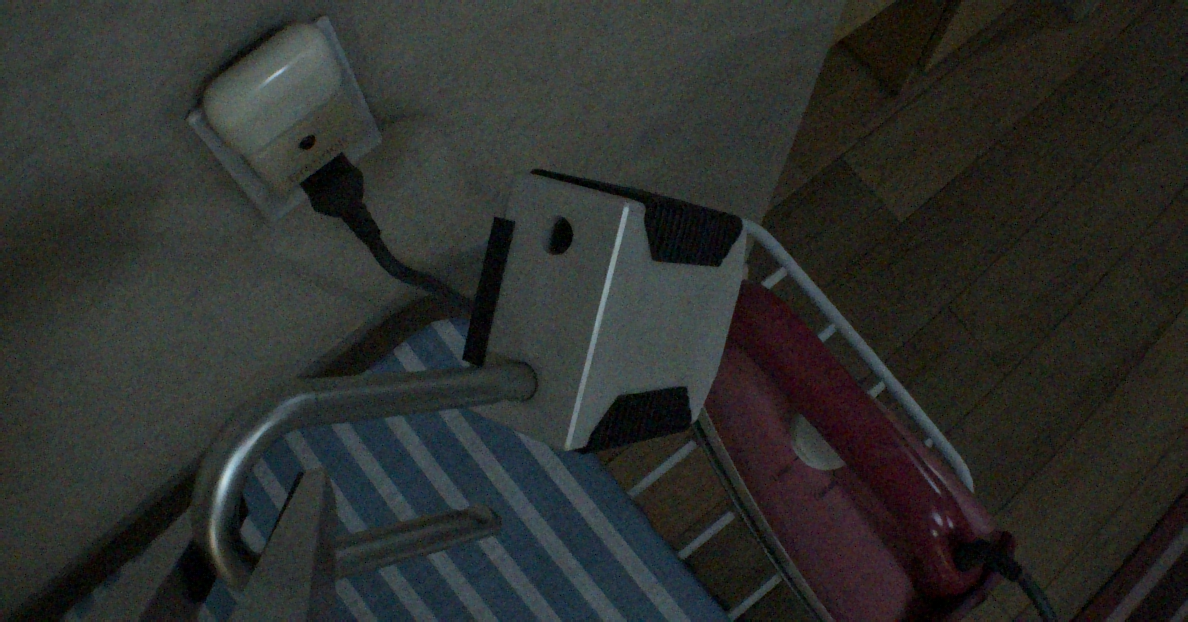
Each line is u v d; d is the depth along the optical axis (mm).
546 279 210
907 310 1546
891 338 1534
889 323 1541
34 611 634
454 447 610
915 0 1418
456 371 192
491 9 456
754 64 767
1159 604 1408
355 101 432
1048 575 1432
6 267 345
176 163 381
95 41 292
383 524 596
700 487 1473
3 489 472
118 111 329
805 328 502
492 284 216
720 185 996
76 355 434
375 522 597
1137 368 1521
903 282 1559
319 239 525
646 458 1484
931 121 1636
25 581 583
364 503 600
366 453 608
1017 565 425
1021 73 1667
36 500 512
